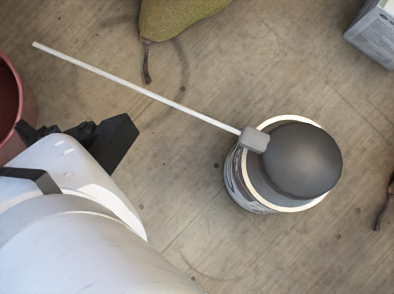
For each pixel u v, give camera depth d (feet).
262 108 2.494
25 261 1.147
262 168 1.927
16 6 2.476
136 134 1.701
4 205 1.344
